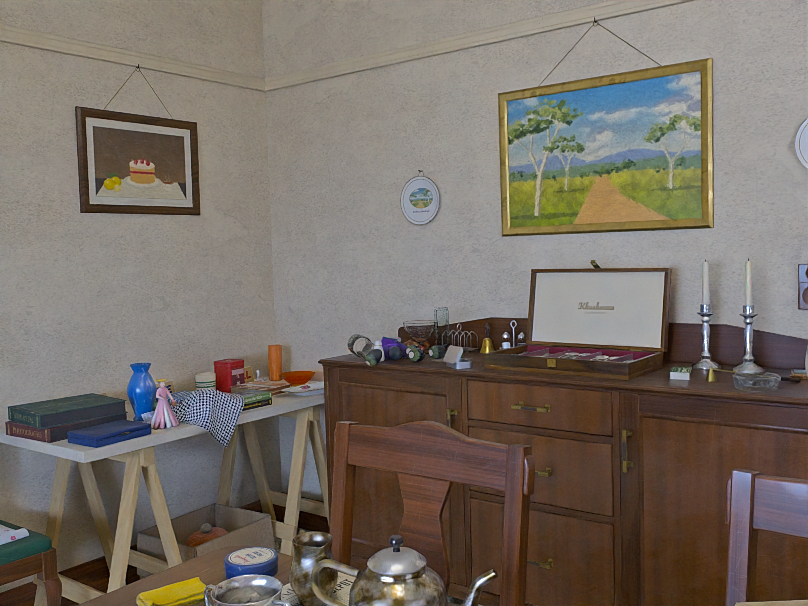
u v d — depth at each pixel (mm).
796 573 2020
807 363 2072
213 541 2930
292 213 3718
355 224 3488
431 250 3251
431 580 1077
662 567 2234
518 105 2948
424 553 1353
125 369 3194
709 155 2539
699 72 2547
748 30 2462
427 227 3255
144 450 2596
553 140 2875
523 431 2469
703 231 2588
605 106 2746
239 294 3663
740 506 1073
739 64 2485
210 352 3534
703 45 2546
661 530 2228
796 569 2020
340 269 3561
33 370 2891
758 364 2473
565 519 2399
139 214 3233
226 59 3579
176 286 3383
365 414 2866
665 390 2173
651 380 2292
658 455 2217
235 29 3617
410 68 3249
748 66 2469
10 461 2829
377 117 3371
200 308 3486
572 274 2767
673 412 2177
